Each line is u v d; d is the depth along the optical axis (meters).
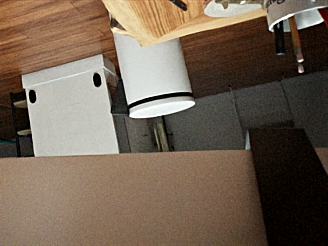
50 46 3.257
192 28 0.898
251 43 4.071
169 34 0.912
